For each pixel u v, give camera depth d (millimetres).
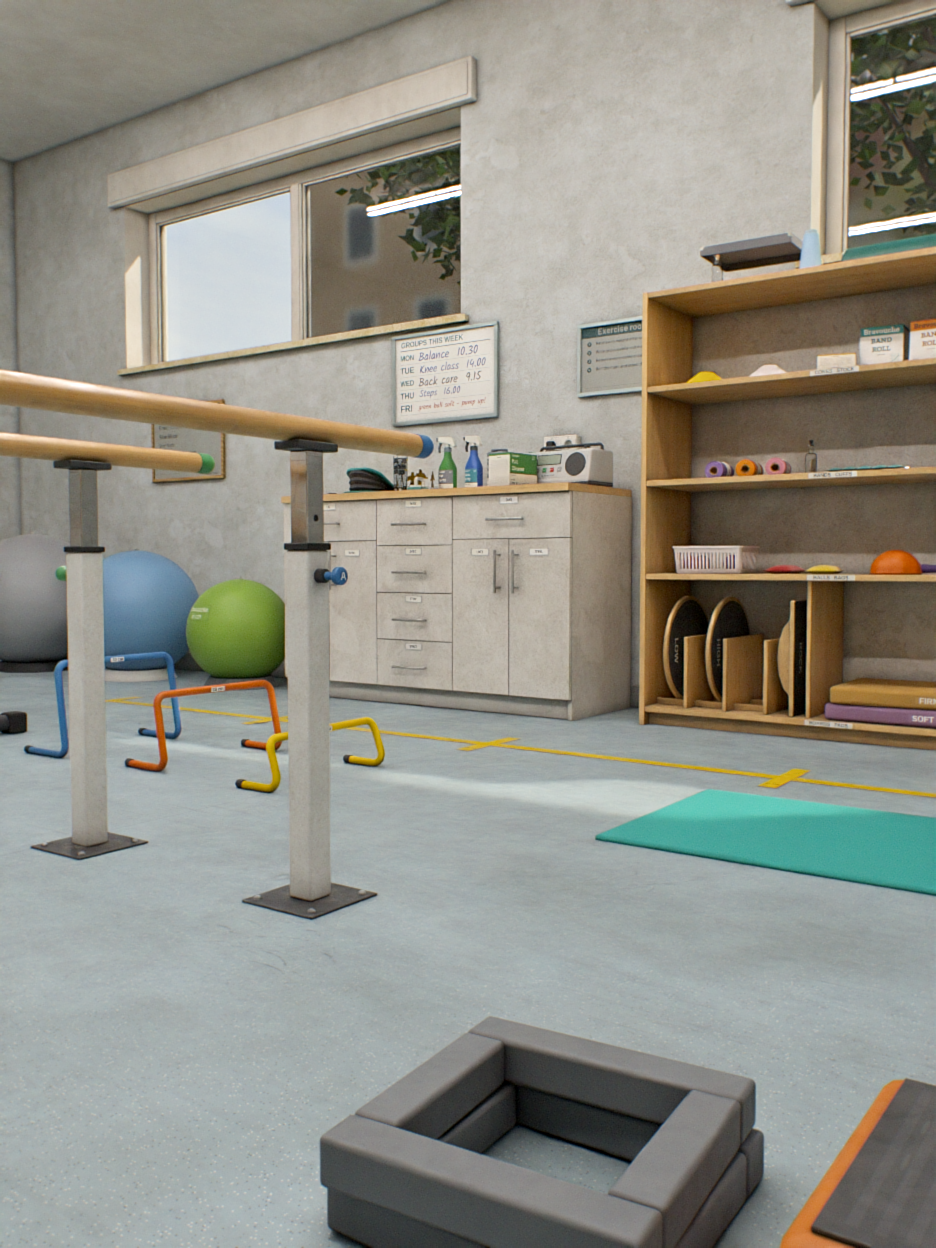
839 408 3989
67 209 6618
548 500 4153
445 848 2296
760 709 3906
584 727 3996
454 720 4175
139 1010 1463
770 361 4129
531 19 4698
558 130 4646
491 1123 1112
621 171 4484
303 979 1572
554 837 2389
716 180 4252
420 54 5046
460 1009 1467
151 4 4960
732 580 4254
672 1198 861
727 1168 990
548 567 4166
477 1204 870
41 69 5612
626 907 1902
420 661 4544
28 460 6963
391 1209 914
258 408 5753
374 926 1802
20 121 6272
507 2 4764
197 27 5173
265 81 5621
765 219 4147
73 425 6677
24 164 6850
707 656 3892
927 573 3839
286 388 5630
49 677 5755
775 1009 1467
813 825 2456
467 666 4406
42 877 2084
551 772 3134
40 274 6804
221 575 5973
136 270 6394
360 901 1934
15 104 6039
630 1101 1073
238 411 1754
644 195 4430
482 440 4940
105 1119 1176
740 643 3994
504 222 4822
